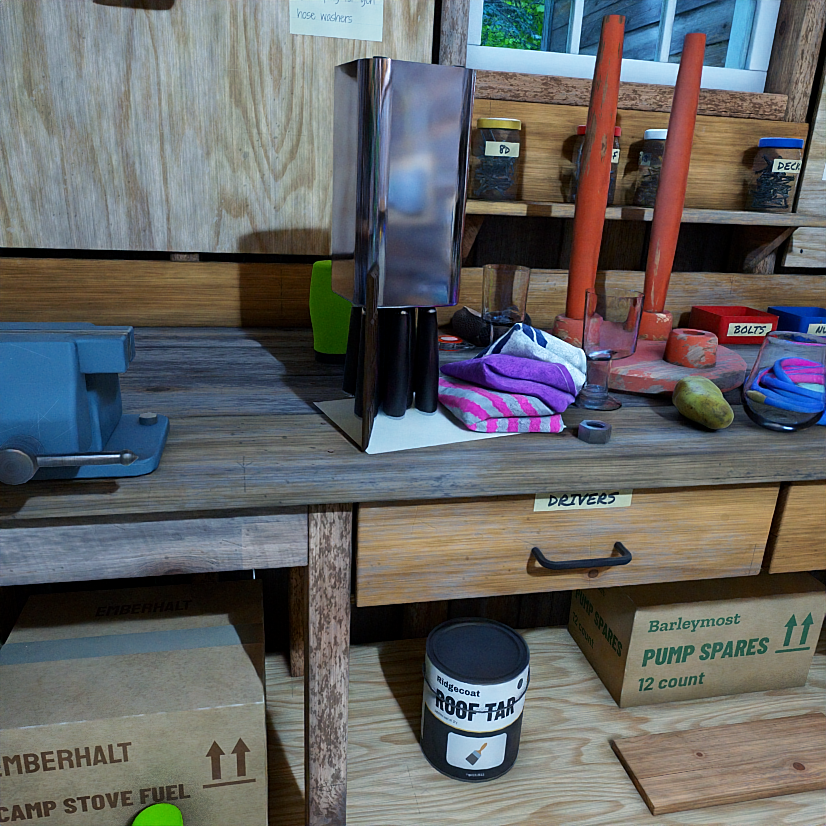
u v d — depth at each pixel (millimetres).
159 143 1074
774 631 1330
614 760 1197
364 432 681
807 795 1147
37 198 1065
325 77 1091
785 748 1216
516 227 1335
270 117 1094
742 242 1399
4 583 658
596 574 785
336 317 963
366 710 1280
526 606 1635
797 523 821
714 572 819
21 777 885
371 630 1569
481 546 741
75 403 540
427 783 1134
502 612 1627
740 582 1337
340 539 715
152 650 1010
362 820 1063
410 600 745
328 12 1063
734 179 1285
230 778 951
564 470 703
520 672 1102
